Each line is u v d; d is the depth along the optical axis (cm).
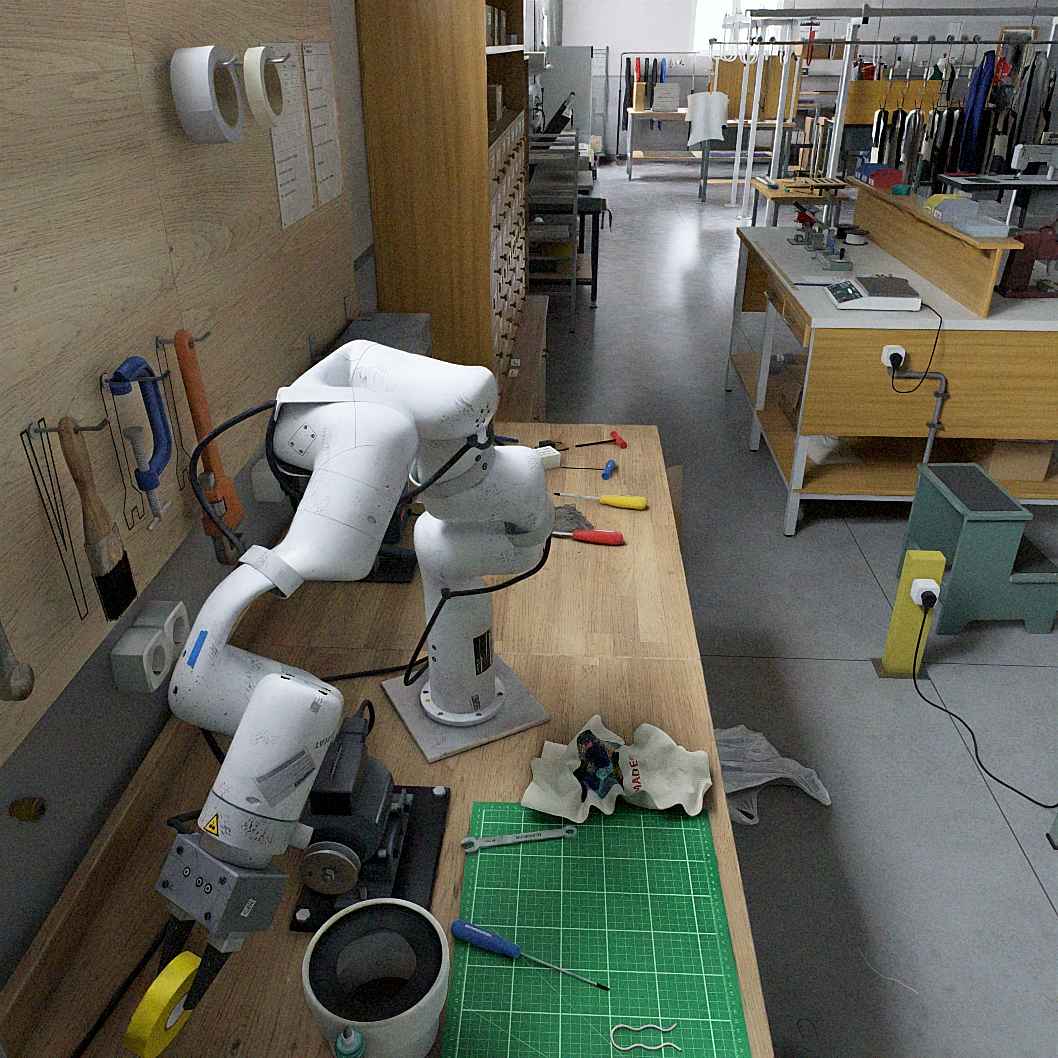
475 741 126.1
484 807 116.1
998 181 715.6
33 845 97.6
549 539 120.4
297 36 169.3
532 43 974.4
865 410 337.3
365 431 83.4
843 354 327.9
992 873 217.9
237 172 141.5
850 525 374.3
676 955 97.2
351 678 140.2
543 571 168.4
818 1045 180.7
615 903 103.1
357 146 230.1
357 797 101.0
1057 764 250.5
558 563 170.9
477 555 117.5
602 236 929.3
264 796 71.6
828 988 191.6
